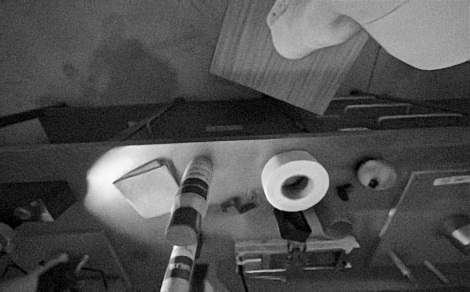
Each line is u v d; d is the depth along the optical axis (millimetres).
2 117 903
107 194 480
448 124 565
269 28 481
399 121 611
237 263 538
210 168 413
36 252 557
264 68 524
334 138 424
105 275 618
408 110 695
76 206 496
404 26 183
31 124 1303
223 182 472
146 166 436
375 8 181
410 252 600
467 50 182
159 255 597
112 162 437
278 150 434
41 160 430
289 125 616
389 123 595
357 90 1242
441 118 624
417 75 1219
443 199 499
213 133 570
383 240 569
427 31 178
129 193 466
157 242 568
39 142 1366
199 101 1140
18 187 434
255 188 483
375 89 1253
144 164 442
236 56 508
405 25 181
